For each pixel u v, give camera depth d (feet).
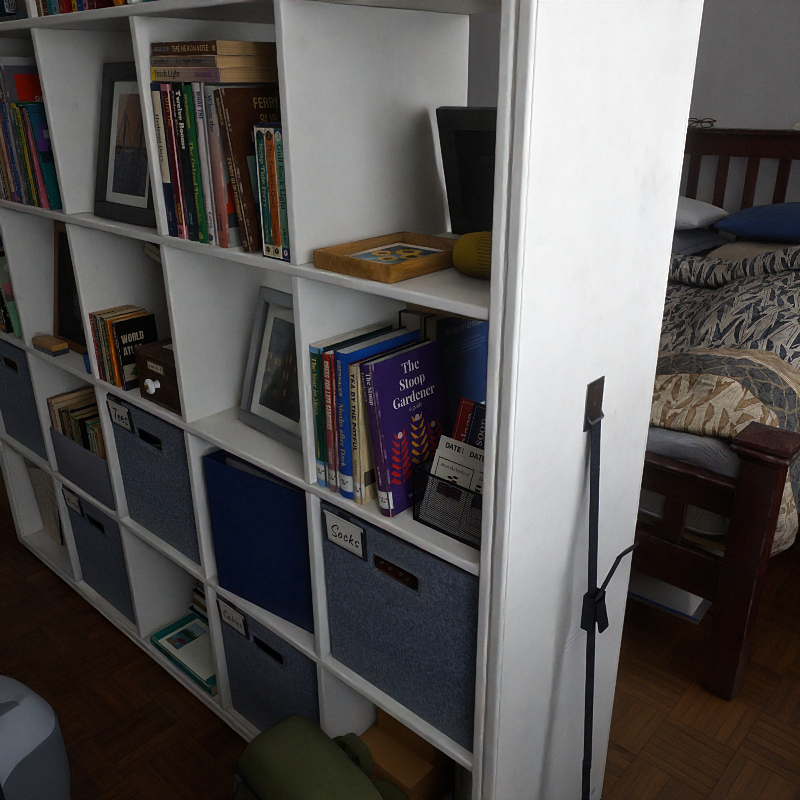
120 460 5.652
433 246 3.727
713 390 5.767
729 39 11.153
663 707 5.717
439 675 3.763
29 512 7.716
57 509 7.408
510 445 2.936
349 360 3.526
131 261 5.369
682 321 7.564
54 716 4.290
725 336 6.874
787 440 4.977
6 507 8.530
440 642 3.675
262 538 4.586
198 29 4.080
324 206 3.539
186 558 5.351
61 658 6.272
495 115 3.642
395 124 3.742
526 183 2.565
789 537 5.761
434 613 3.637
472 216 3.878
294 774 3.553
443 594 3.548
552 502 3.326
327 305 3.714
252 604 4.870
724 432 5.405
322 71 3.334
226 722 5.557
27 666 6.191
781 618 6.646
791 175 11.117
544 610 3.553
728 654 5.634
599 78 2.733
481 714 3.527
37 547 7.557
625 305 3.363
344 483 3.793
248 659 5.155
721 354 6.386
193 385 4.639
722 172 11.250
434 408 3.764
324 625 4.334
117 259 5.288
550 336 2.945
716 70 11.392
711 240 11.099
